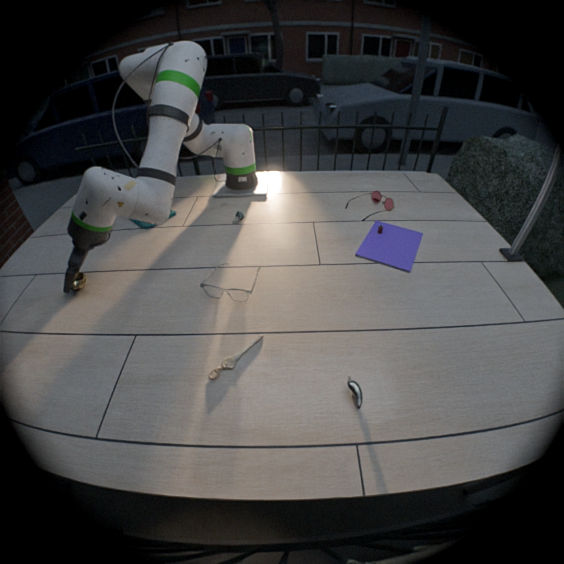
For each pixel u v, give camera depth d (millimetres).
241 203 1104
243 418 491
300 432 471
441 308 671
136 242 922
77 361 578
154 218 699
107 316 677
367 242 868
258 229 957
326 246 873
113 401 512
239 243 897
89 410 496
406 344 598
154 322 661
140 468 424
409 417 481
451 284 733
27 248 935
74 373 555
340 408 500
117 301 716
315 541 851
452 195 1137
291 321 654
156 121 658
